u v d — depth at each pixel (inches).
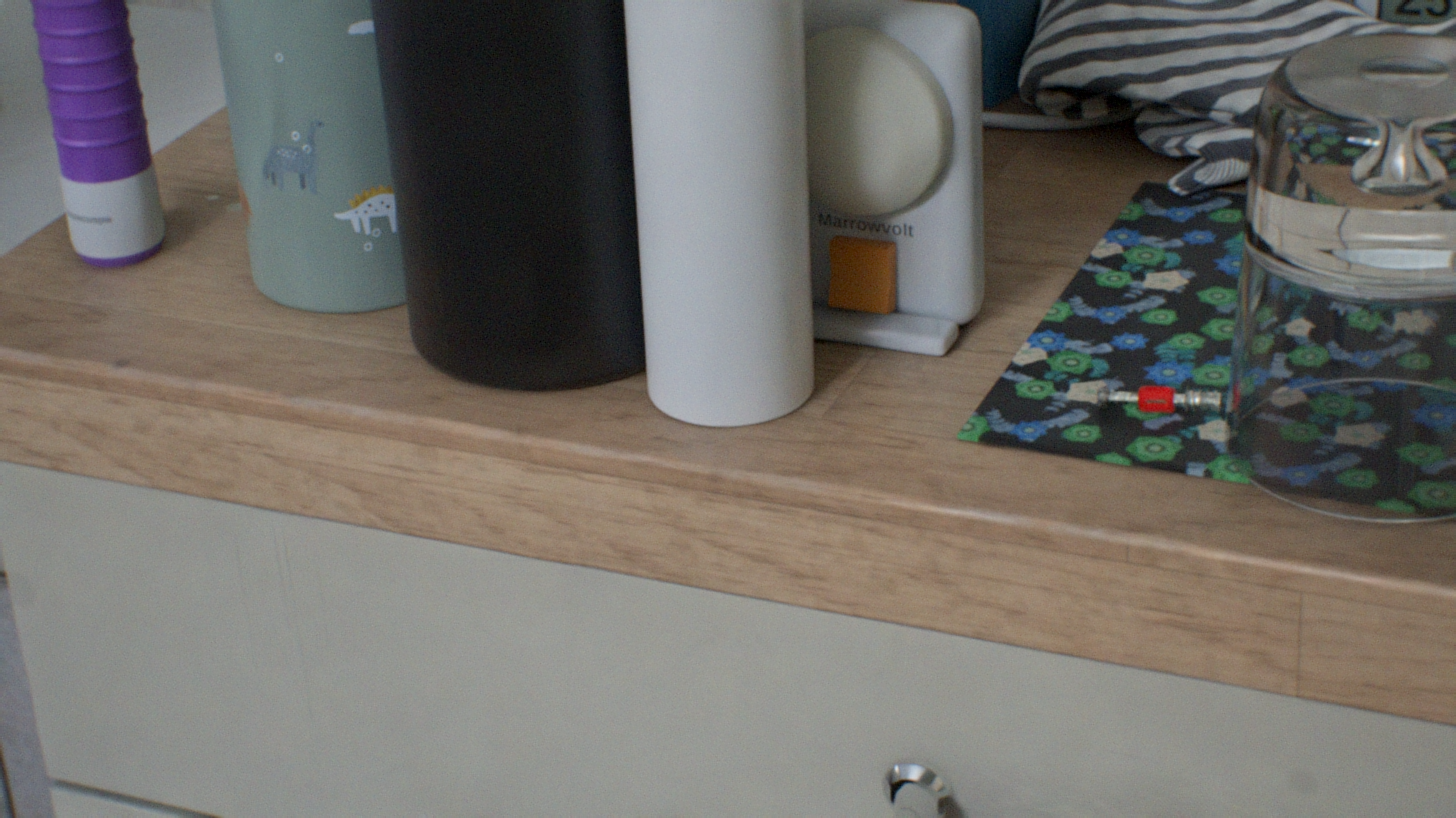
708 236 29.35
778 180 29.28
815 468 29.54
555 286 30.71
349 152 32.51
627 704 33.24
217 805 36.94
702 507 29.96
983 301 32.81
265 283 33.81
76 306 34.10
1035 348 31.51
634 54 28.94
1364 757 29.42
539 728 33.99
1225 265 33.11
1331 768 29.65
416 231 31.13
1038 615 28.83
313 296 33.41
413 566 33.64
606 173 30.32
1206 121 36.49
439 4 29.39
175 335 33.23
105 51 33.81
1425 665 27.25
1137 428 29.75
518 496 30.92
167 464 32.86
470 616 33.63
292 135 32.45
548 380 31.23
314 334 33.05
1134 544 27.99
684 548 30.31
